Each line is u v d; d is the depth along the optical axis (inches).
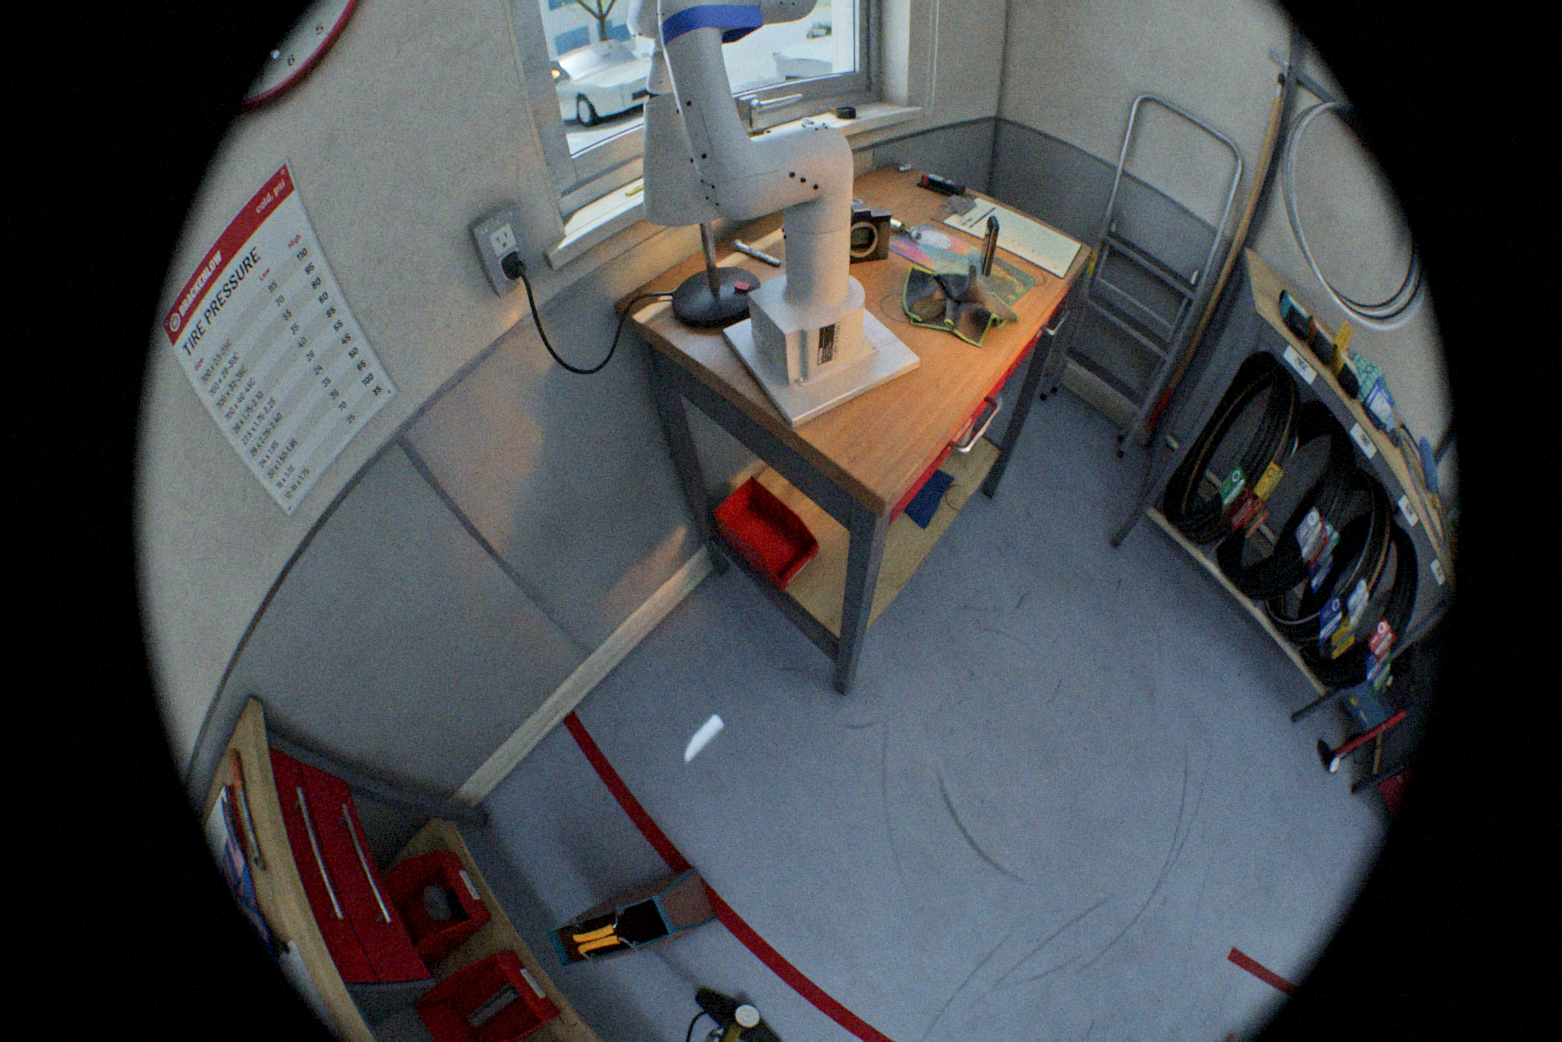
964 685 49.72
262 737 13.14
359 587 22.33
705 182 15.54
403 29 8.40
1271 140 21.28
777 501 49.19
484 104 15.20
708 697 50.56
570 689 48.25
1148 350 57.90
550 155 22.76
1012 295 28.61
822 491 26.50
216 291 6.51
